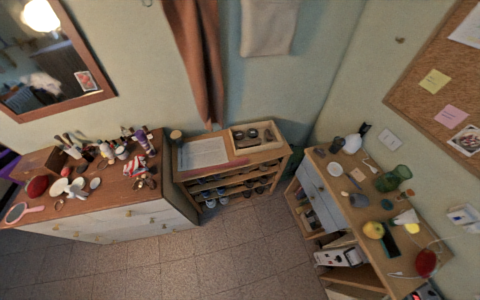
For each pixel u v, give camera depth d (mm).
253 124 1032
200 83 658
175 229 1147
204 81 659
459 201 449
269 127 1068
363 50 724
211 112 946
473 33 334
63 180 658
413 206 625
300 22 653
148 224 917
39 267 1009
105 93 644
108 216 694
